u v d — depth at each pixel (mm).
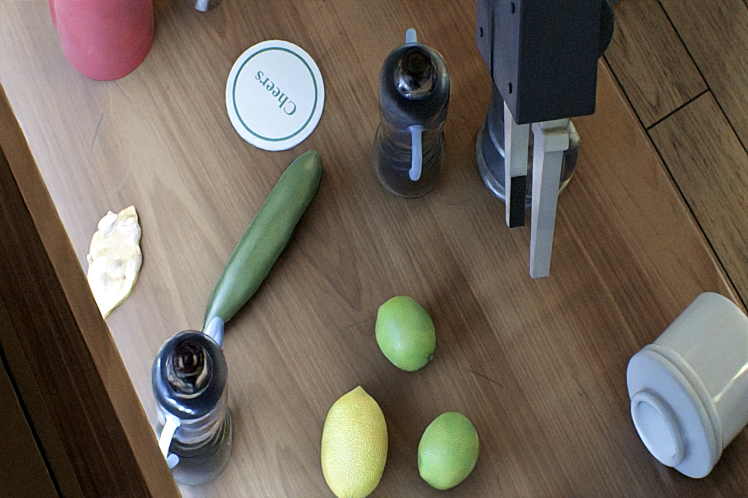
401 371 1740
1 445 1392
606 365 1749
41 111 1823
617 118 1844
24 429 1397
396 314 1709
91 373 1416
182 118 1826
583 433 1724
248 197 1798
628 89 2796
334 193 1803
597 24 1256
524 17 1241
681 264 1790
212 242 1780
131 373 1729
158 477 1388
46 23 1859
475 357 1747
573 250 1791
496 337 1755
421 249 1785
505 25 1275
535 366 1746
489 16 1300
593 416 1731
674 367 1639
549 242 1331
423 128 1719
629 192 1815
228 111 1828
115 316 1749
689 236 1801
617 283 1780
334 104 1838
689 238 1800
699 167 2753
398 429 1719
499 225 1797
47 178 1798
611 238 1797
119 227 1774
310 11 1875
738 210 2730
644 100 2790
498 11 1288
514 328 1759
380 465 1662
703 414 1630
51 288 1440
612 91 1855
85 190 1795
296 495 1693
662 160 2757
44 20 1860
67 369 1417
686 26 2839
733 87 2804
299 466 1703
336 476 1653
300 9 1875
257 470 1700
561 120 1280
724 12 2851
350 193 1804
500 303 1768
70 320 1431
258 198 1798
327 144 1822
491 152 1786
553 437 1722
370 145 1823
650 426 1693
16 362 1416
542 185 1302
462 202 1805
